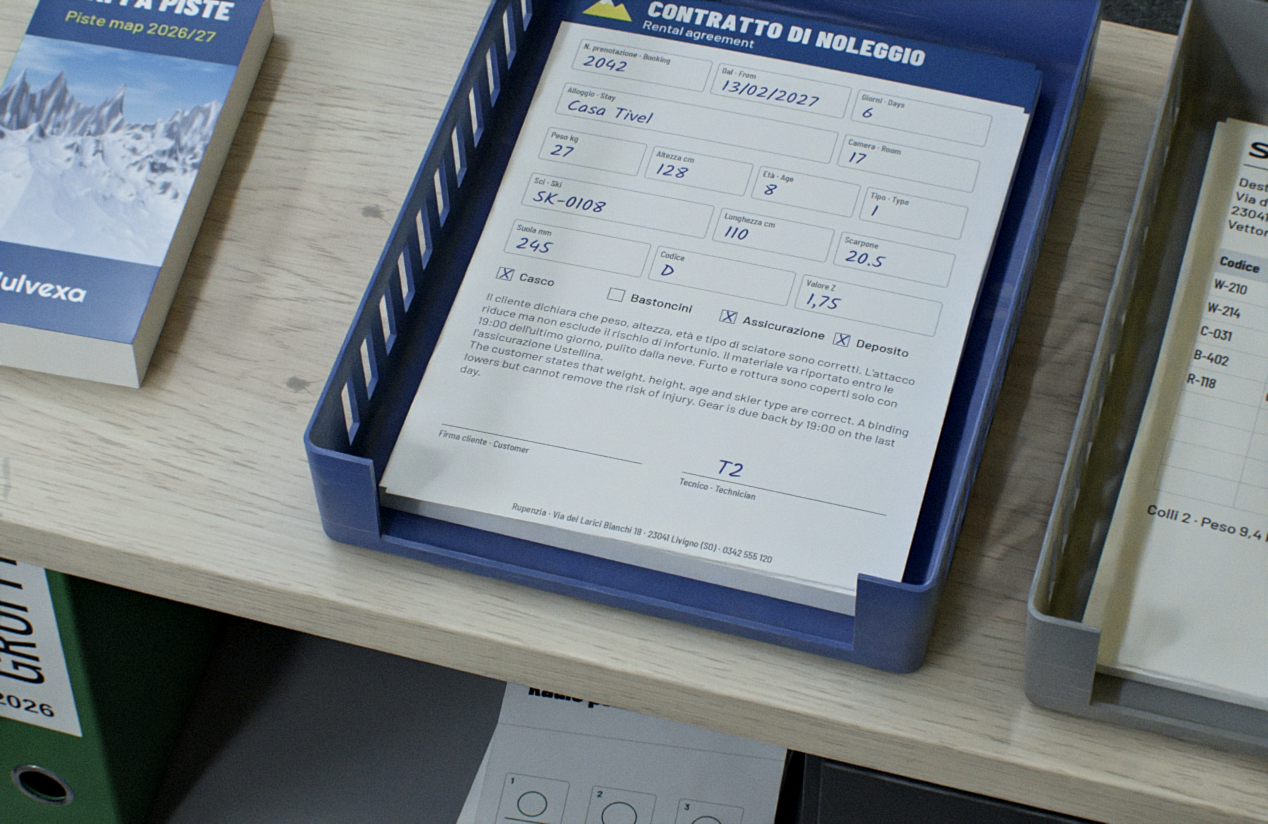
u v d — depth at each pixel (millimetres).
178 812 1876
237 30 1632
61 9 1641
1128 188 1613
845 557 1468
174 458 1523
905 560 1468
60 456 1524
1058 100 1640
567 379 1524
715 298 1550
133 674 1797
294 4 1684
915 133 1608
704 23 1648
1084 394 1460
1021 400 1541
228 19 1636
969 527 1500
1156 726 1431
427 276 1569
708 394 1518
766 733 1465
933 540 1492
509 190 1589
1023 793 1447
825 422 1510
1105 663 1447
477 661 1484
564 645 1465
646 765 1868
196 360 1555
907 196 1585
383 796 1883
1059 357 1555
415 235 1539
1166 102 1557
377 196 1611
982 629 1469
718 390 1520
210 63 1620
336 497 1466
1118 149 1627
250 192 1613
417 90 1650
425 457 1500
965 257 1565
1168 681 1443
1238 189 1599
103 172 1581
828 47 1639
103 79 1614
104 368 1539
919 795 1469
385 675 1929
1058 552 1452
